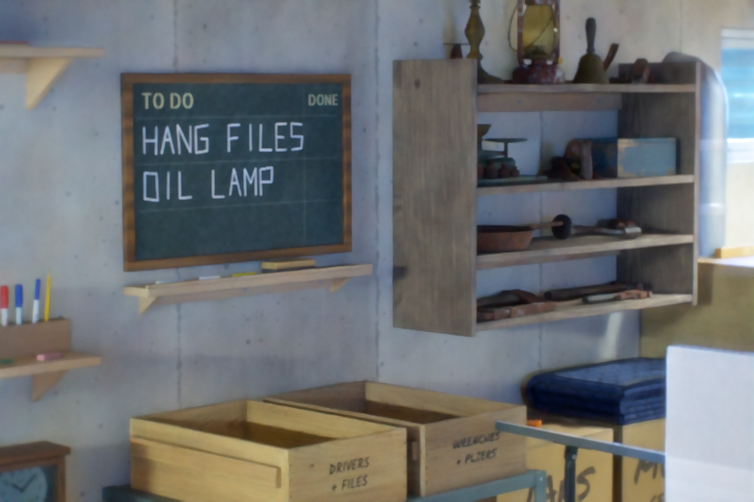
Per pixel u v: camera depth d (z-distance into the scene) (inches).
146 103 151.53
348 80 167.20
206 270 157.54
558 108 188.65
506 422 143.35
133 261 151.16
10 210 143.11
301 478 137.87
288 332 164.78
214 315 158.49
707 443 60.07
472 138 165.37
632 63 194.83
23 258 144.24
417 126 170.08
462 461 150.40
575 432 175.05
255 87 159.84
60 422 147.74
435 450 147.95
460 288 167.51
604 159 185.10
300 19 163.42
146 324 153.30
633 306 184.04
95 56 138.81
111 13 148.76
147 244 152.53
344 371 170.09
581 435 173.70
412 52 173.83
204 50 155.86
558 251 175.10
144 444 148.44
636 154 185.77
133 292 150.29
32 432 145.89
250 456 139.88
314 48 164.84
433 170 168.98
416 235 171.10
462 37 178.64
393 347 174.53
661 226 193.50
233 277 155.35
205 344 157.98
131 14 150.19
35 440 146.14
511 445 154.77
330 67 166.39
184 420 154.18
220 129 157.33
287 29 162.40
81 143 147.47
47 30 144.49
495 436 153.20
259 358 162.50
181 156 154.49
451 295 168.38
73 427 148.68
